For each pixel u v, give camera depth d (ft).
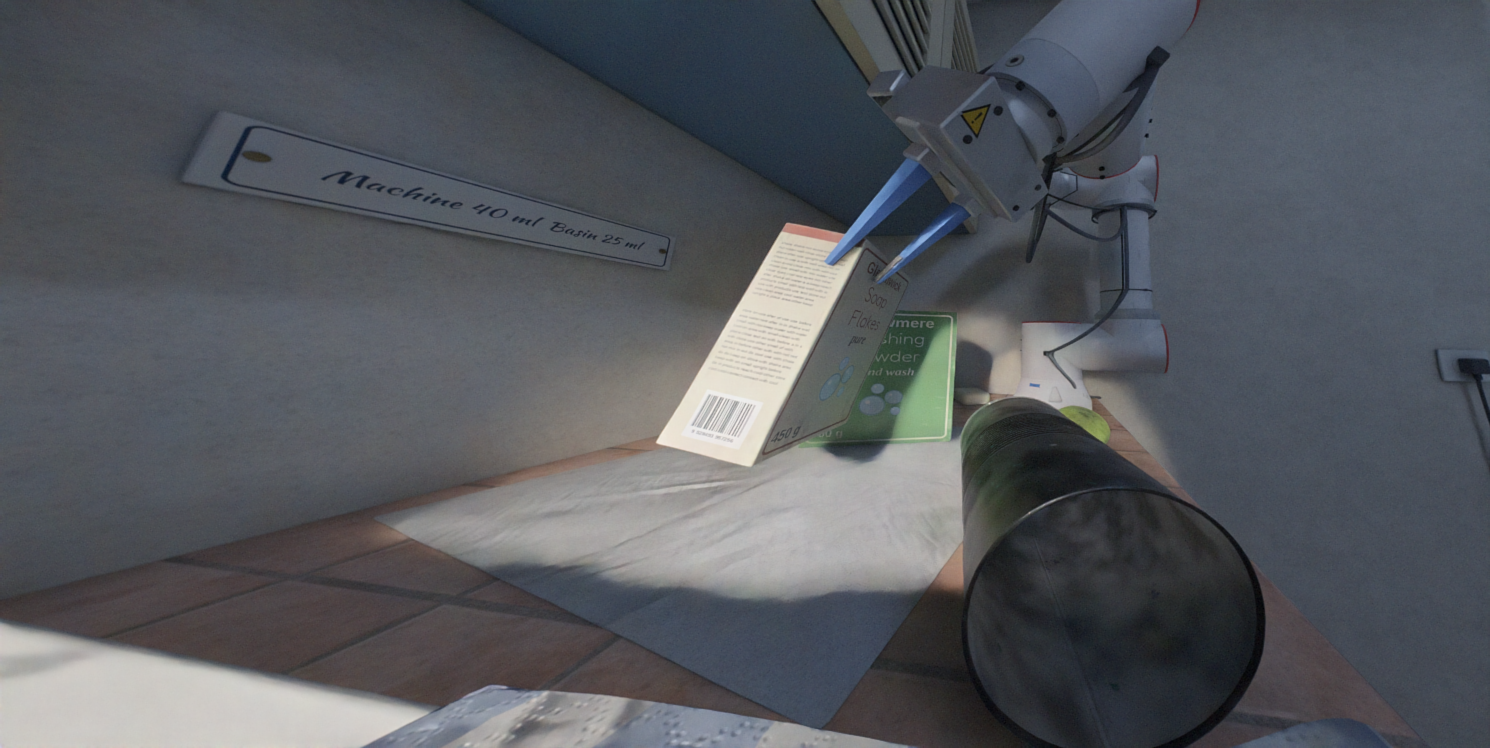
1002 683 0.384
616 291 1.312
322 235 0.774
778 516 0.811
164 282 0.635
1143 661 0.444
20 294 0.545
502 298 1.034
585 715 0.205
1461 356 2.342
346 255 0.801
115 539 0.602
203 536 0.666
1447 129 2.681
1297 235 2.667
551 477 1.002
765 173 1.934
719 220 1.730
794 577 0.608
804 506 0.860
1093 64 0.693
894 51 1.360
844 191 2.156
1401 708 2.060
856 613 0.532
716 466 1.105
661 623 0.507
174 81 0.641
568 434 1.180
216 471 0.676
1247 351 2.550
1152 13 0.695
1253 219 2.733
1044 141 0.753
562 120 1.161
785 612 0.531
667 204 1.489
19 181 0.545
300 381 0.752
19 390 0.545
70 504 0.574
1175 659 0.432
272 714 0.222
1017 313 2.823
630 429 1.359
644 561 0.641
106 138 0.595
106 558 0.597
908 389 1.409
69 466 0.574
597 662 0.447
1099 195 2.193
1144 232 2.118
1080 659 0.459
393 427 0.861
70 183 0.573
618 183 1.316
